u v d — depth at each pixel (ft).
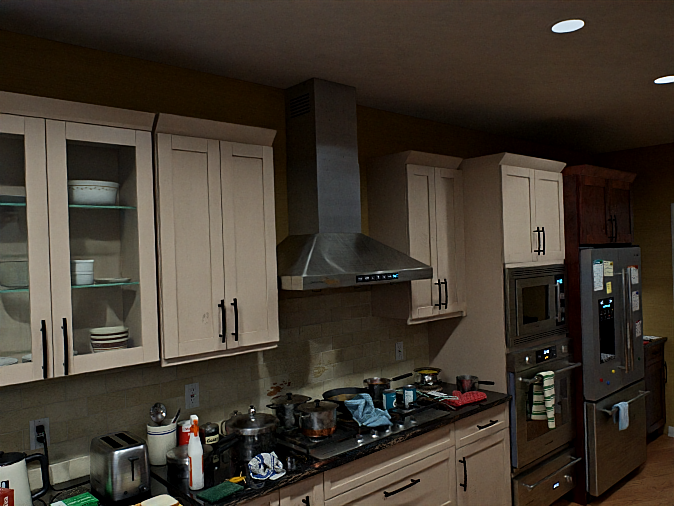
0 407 6.781
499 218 10.890
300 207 9.523
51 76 7.259
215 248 7.623
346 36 7.500
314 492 7.536
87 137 6.518
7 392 6.836
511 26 7.341
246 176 8.015
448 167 11.264
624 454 13.228
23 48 7.043
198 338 7.456
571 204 12.400
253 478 7.163
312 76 9.157
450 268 11.219
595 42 8.023
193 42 7.527
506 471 10.739
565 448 12.427
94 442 6.912
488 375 11.175
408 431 8.814
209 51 7.879
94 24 6.838
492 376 11.106
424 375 11.190
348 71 8.963
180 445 7.767
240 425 7.793
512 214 11.123
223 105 8.977
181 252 7.317
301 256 8.619
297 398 8.939
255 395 9.256
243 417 8.010
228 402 8.916
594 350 12.230
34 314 6.104
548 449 11.574
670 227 16.493
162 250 7.111
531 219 11.564
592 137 15.222
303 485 7.411
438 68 8.962
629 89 10.552
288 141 9.751
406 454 8.847
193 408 8.501
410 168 10.405
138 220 6.910
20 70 7.016
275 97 9.674
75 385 7.367
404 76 9.319
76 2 6.237
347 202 9.608
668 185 16.502
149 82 8.152
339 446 8.183
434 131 12.639
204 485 6.993
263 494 6.885
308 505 7.301
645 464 14.550
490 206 11.034
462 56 8.435
